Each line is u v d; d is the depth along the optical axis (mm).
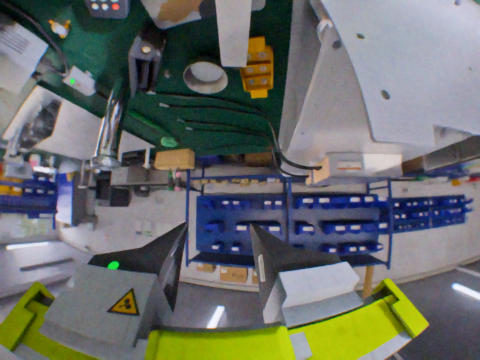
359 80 70
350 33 73
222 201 2176
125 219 3188
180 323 1582
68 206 3180
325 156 382
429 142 58
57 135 419
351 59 72
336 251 1792
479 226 1470
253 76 274
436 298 1162
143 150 713
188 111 410
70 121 353
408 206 1943
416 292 1501
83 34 135
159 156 741
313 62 155
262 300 77
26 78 111
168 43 196
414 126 61
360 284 2108
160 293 55
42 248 2751
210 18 161
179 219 2902
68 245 3557
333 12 77
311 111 208
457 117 52
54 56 146
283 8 142
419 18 59
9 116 229
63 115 314
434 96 57
